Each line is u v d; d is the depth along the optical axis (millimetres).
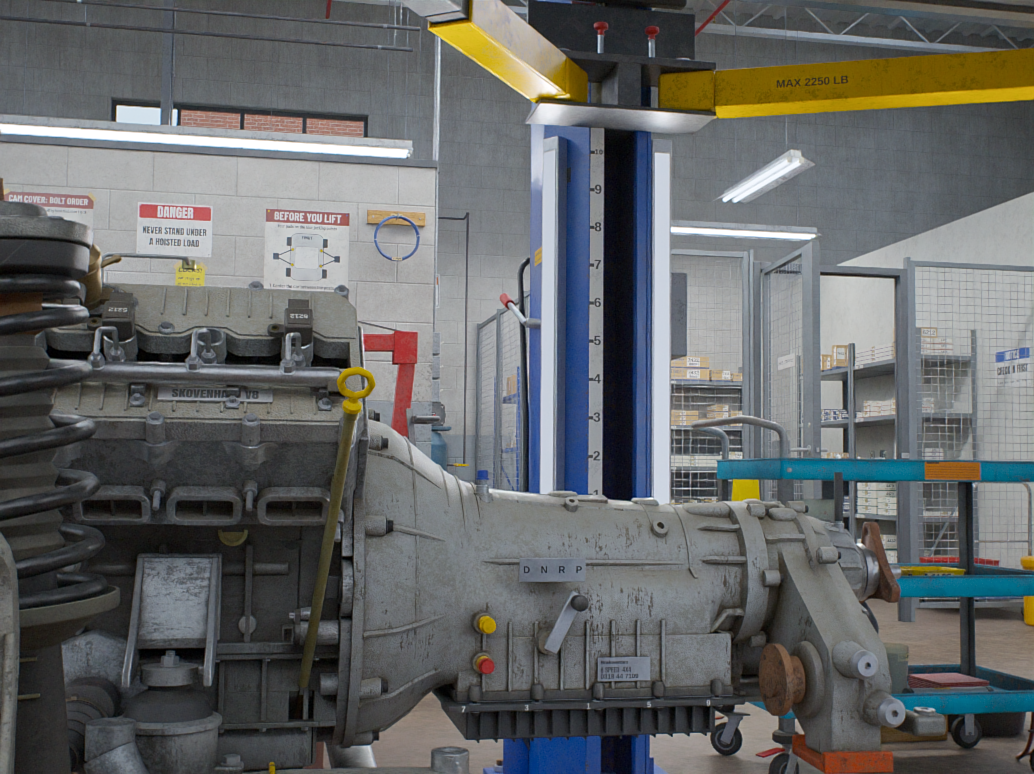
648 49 3304
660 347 3278
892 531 9737
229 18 10896
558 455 3246
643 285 3277
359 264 6355
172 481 1358
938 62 3014
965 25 12142
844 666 1536
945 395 9026
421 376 6378
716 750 3776
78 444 1306
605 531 1668
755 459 3541
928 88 3015
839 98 3066
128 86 10684
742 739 3757
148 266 6146
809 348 6544
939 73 3011
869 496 9201
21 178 6055
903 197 12072
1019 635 6863
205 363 1382
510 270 11242
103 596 1056
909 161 12112
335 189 6357
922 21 11952
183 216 6194
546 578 1564
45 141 6080
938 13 2879
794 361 6789
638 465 3240
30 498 1022
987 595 3467
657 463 3254
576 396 3252
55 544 1066
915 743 3977
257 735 1510
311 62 11013
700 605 1633
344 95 11051
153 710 1290
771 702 1611
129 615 1458
